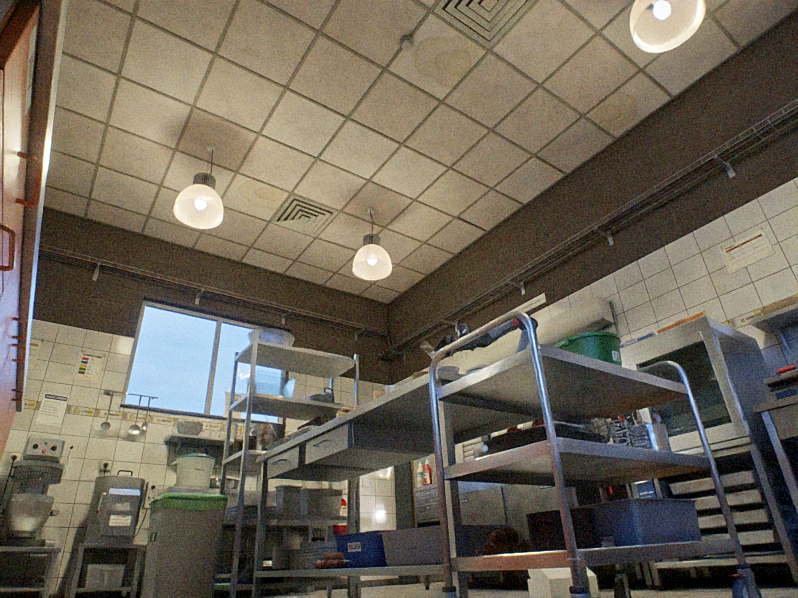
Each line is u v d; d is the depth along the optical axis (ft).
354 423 7.944
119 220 18.275
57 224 17.415
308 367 13.586
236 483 15.917
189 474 14.625
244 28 11.989
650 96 14.306
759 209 11.720
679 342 9.960
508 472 5.859
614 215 15.207
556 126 15.211
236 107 14.067
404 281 23.169
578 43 12.724
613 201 15.356
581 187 16.561
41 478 12.464
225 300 20.024
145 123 14.386
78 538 14.056
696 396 11.241
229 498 14.755
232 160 15.890
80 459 14.907
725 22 12.278
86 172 16.007
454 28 12.224
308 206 18.022
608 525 5.124
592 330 14.512
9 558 12.978
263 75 13.189
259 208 18.070
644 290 13.743
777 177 11.568
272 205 17.952
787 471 8.243
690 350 10.618
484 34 12.364
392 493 20.697
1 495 13.441
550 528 4.537
